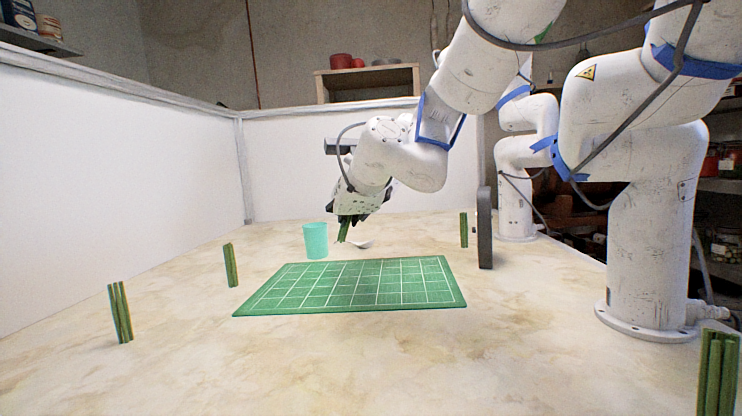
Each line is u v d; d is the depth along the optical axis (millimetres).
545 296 590
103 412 381
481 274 717
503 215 958
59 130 711
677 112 349
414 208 1572
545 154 846
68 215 718
